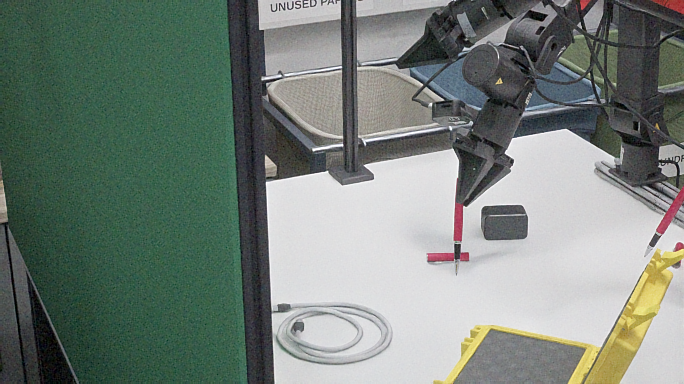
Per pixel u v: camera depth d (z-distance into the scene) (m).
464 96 2.953
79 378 1.605
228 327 0.896
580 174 2.200
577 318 1.745
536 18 1.870
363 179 2.183
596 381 1.338
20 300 2.333
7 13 1.643
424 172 2.219
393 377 1.615
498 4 1.590
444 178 2.194
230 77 0.808
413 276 1.865
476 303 1.788
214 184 0.866
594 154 2.281
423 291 1.823
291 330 1.728
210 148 0.860
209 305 0.935
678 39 3.014
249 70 0.813
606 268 1.878
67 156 1.402
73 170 1.382
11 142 1.829
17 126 1.740
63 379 2.111
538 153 2.290
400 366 1.639
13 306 2.332
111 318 1.321
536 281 1.845
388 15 2.931
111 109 1.140
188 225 0.952
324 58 2.909
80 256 1.436
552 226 2.012
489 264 1.896
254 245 0.864
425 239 1.977
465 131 1.785
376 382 1.605
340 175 2.182
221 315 0.908
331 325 1.738
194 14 0.840
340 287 1.838
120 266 1.227
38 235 1.732
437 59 1.623
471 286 1.834
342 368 1.637
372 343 1.693
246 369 0.892
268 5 2.738
